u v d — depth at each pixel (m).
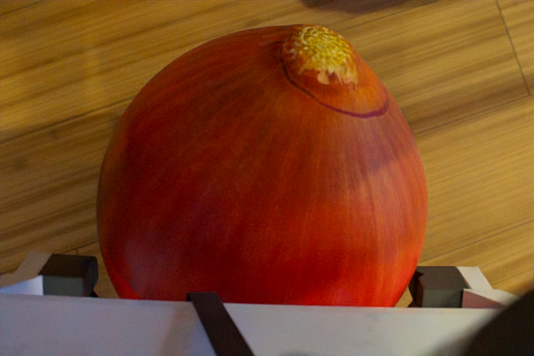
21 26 0.230
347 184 0.162
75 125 0.230
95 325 0.132
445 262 0.235
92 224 0.229
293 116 0.160
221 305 0.136
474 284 0.182
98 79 0.231
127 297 0.179
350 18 0.237
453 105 0.238
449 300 0.180
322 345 0.129
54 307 0.138
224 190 0.160
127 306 0.140
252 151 0.160
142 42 0.232
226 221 0.160
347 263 0.163
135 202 0.168
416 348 0.129
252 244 0.159
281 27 0.170
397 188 0.169
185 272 0.164
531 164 0.238
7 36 0.230
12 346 0.124
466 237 0.236
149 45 0.232
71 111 0.230
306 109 0.160
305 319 0.138
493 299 0.172
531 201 0.238
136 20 0.232
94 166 0.230
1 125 0.228
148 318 0.136
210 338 0.113
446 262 0.235
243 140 0.160
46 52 0.230
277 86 0.160
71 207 0.229
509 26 0.240
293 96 0.160
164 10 0.233
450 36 0.239
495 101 0.239
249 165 0.159
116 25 0.232
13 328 0.130
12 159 0.228
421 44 0.238
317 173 0.160
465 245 0.236
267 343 0.129
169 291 0.167
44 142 0.229
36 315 0.135
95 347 0.125
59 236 0.228
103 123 0.230
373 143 0.166
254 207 0.159
